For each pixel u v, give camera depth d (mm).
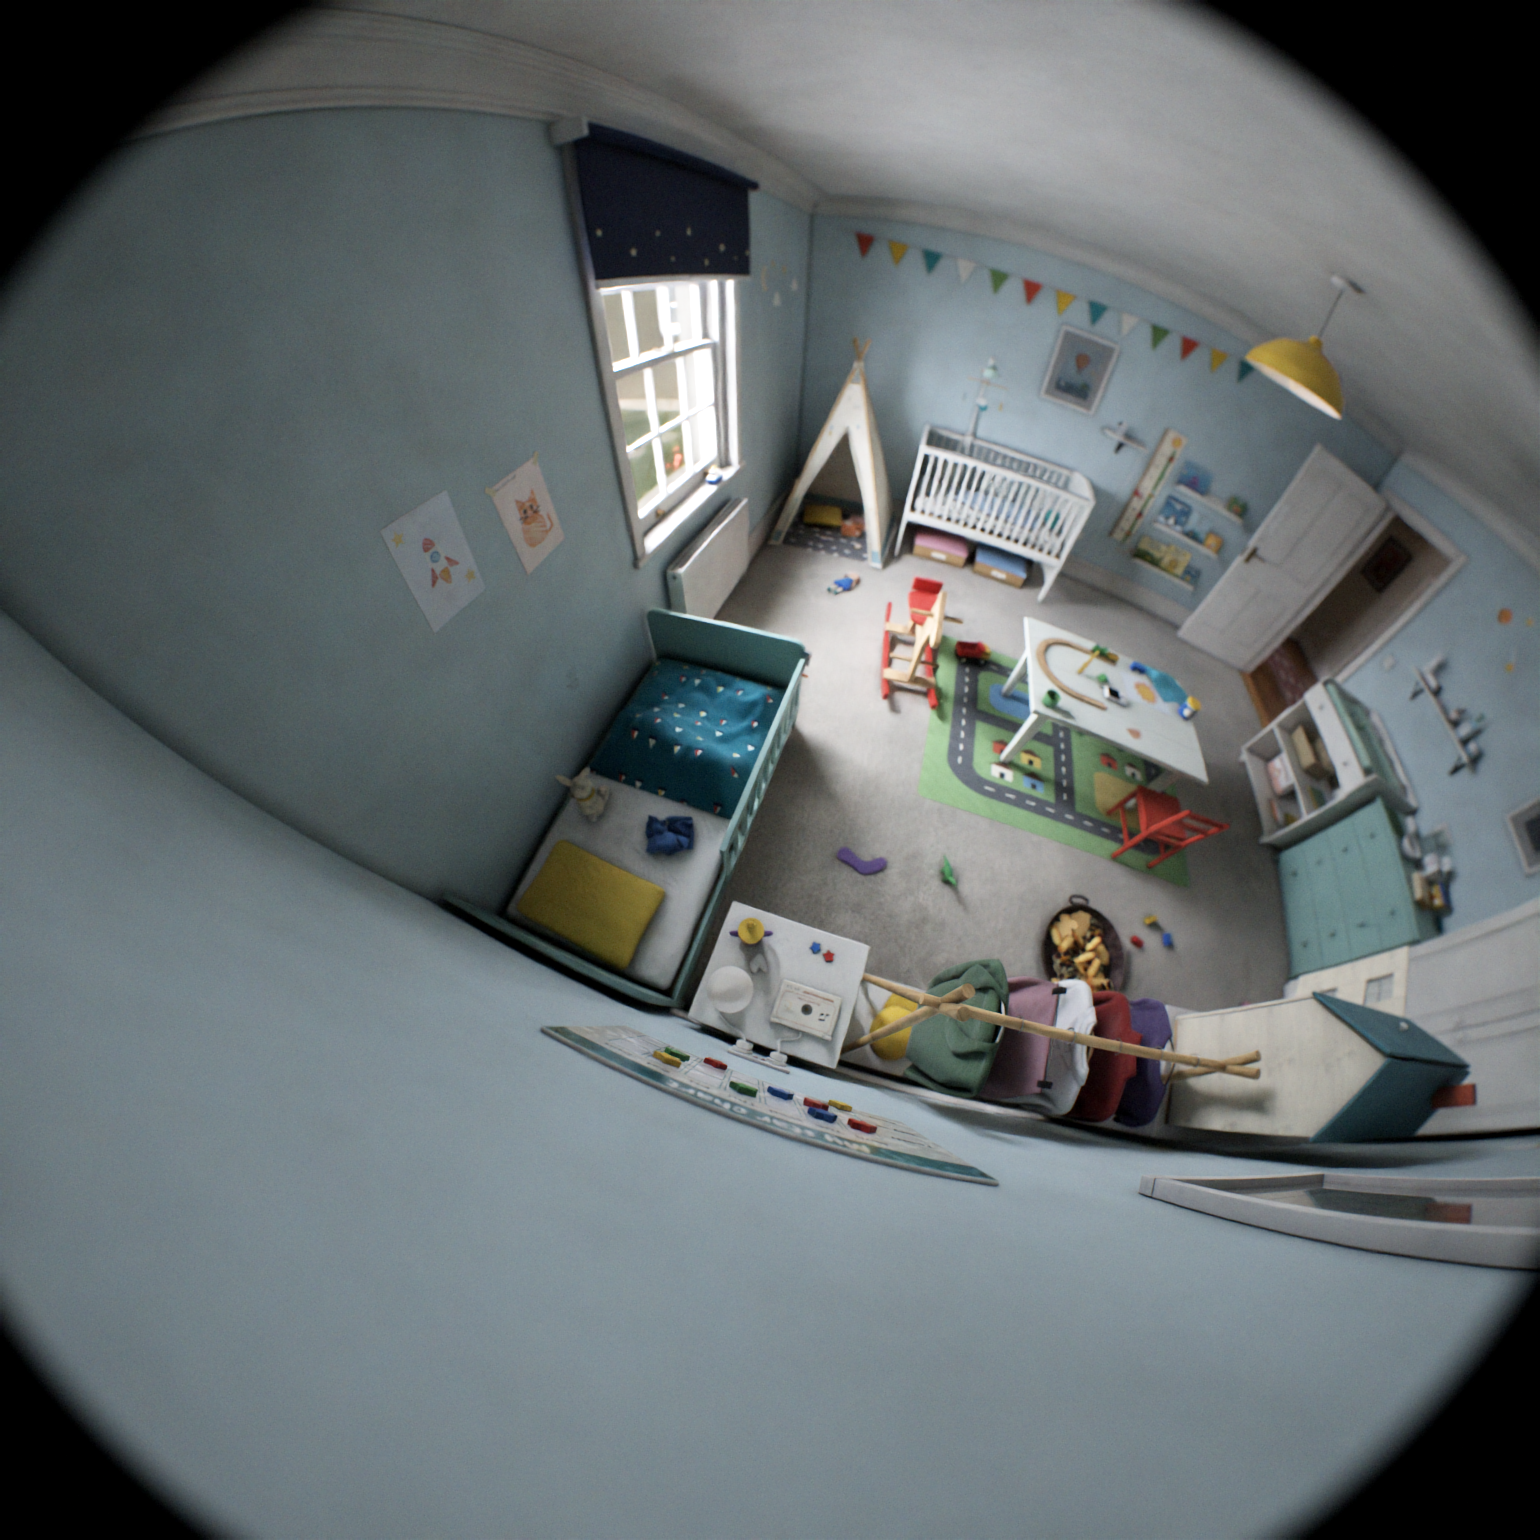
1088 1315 86
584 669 1626
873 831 1956
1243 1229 144
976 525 2633
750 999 1096
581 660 1586
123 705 298
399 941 395
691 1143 233
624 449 1283
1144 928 1691
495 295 578
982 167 610
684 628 1876
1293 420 1161
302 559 537
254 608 483
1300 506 1448
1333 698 1375
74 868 62
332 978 189
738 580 2626
